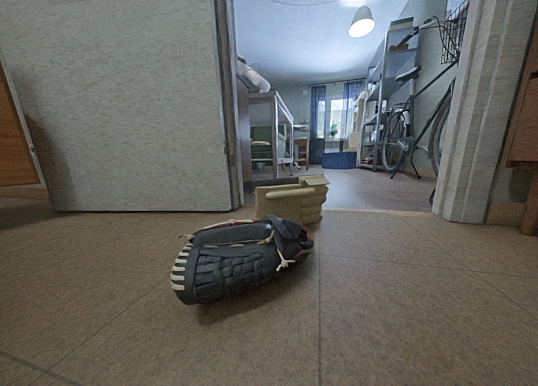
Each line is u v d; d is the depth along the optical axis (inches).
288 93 208.12
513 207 20.69
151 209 29.03
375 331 8.74
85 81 25.09
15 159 23.47
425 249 16.29
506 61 18.13
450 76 62.73
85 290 11.94
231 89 27.69
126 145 26.84
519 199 20.76
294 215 21.10
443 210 24.14
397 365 7.30
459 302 10.36
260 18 107.94
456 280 12.18
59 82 25.34
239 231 12.29
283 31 119.38
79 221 25.97
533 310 9.73
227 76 26.78
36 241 19.60
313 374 7.06
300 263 14.51
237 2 96.62
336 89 195.25
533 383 6.65
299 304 10.45
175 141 26.25
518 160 17.88
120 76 24.66
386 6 101.14
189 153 26.53
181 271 9.40
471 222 22.05
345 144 191.11
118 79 24.76
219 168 26.77
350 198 36.99
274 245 12.01
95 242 19.06
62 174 28.58
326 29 118.33
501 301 10.37
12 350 8.20
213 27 23.04
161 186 28.00
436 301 10.46
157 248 17.48
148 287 12.11
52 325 9.42
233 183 29.72
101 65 24.48
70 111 26.19
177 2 22.26
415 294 11.03
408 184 53.65
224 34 25.62
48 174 28.73
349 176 79.20
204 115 25.16
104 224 24.51
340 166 128.36
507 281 11.99
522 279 12.15
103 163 27.72
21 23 23.89
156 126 25.92
